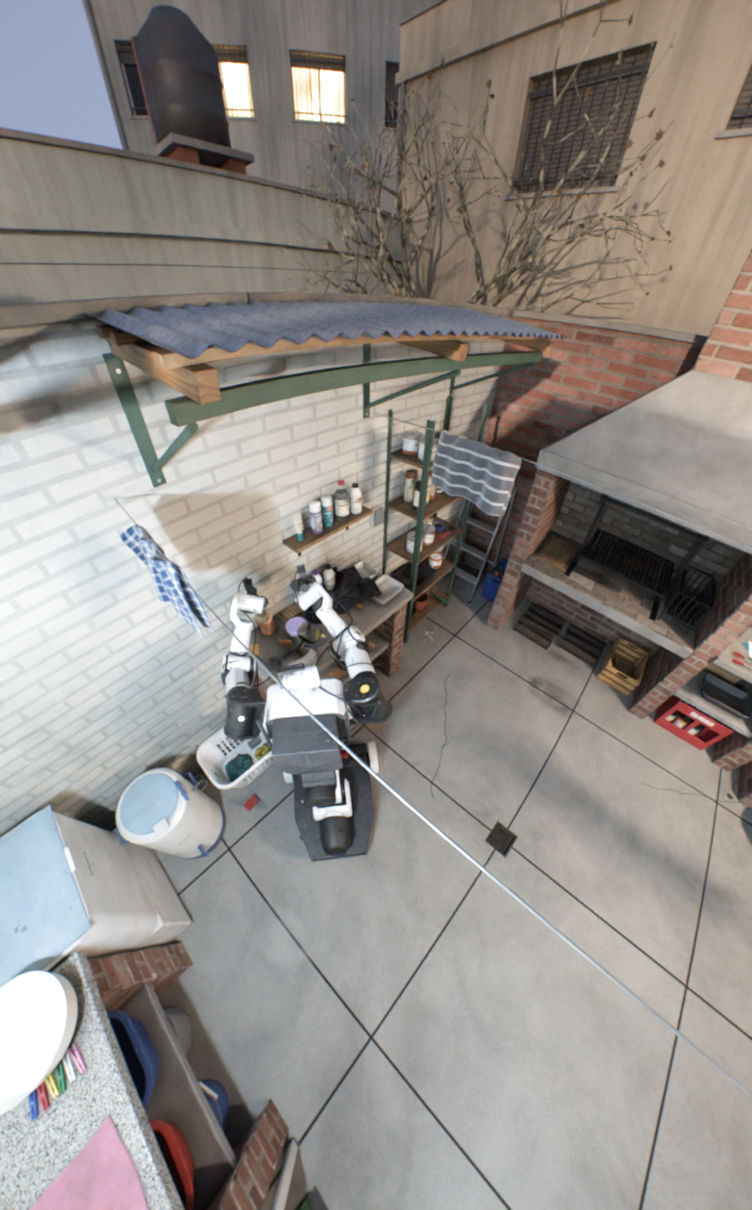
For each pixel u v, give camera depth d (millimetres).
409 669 2706
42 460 821
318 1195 876
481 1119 1018
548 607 3194
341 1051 1163
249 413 1232
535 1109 1032
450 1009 1270
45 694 1117
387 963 1395
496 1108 1039
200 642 1610
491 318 1489
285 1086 1077
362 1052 1163
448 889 1631
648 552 2245
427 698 2519
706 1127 961
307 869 1688
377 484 2046
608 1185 881
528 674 2678
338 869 1696
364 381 918
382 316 963
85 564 1041
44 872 966
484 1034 1204
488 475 1439
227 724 1051
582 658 2766
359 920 1524
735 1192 842
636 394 1902
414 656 2799
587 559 2160
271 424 1326
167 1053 913
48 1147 560
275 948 1421
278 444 1404
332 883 1644
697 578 2068
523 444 2605
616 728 2316
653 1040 1156
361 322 854
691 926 1447
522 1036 1195
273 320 765
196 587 1445
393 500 2231
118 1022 938
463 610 3191
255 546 1594
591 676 2659
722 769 2052
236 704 1023
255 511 1493
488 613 3169
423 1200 873
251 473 1379
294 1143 955
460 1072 1118
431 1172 920
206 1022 1203
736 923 1437
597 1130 981
